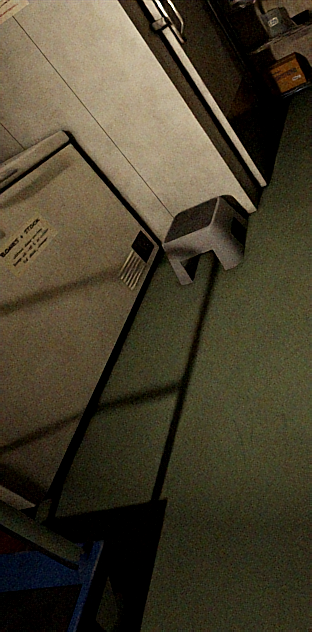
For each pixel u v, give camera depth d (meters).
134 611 0.601
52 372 0.957
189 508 0.694
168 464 0.788
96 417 1.002
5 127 1.433
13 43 1.273
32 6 1.211
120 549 0.691
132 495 0.768
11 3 1.209
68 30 1.242
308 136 1.995
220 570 0.593
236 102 1.856
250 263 1.263
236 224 1.546
